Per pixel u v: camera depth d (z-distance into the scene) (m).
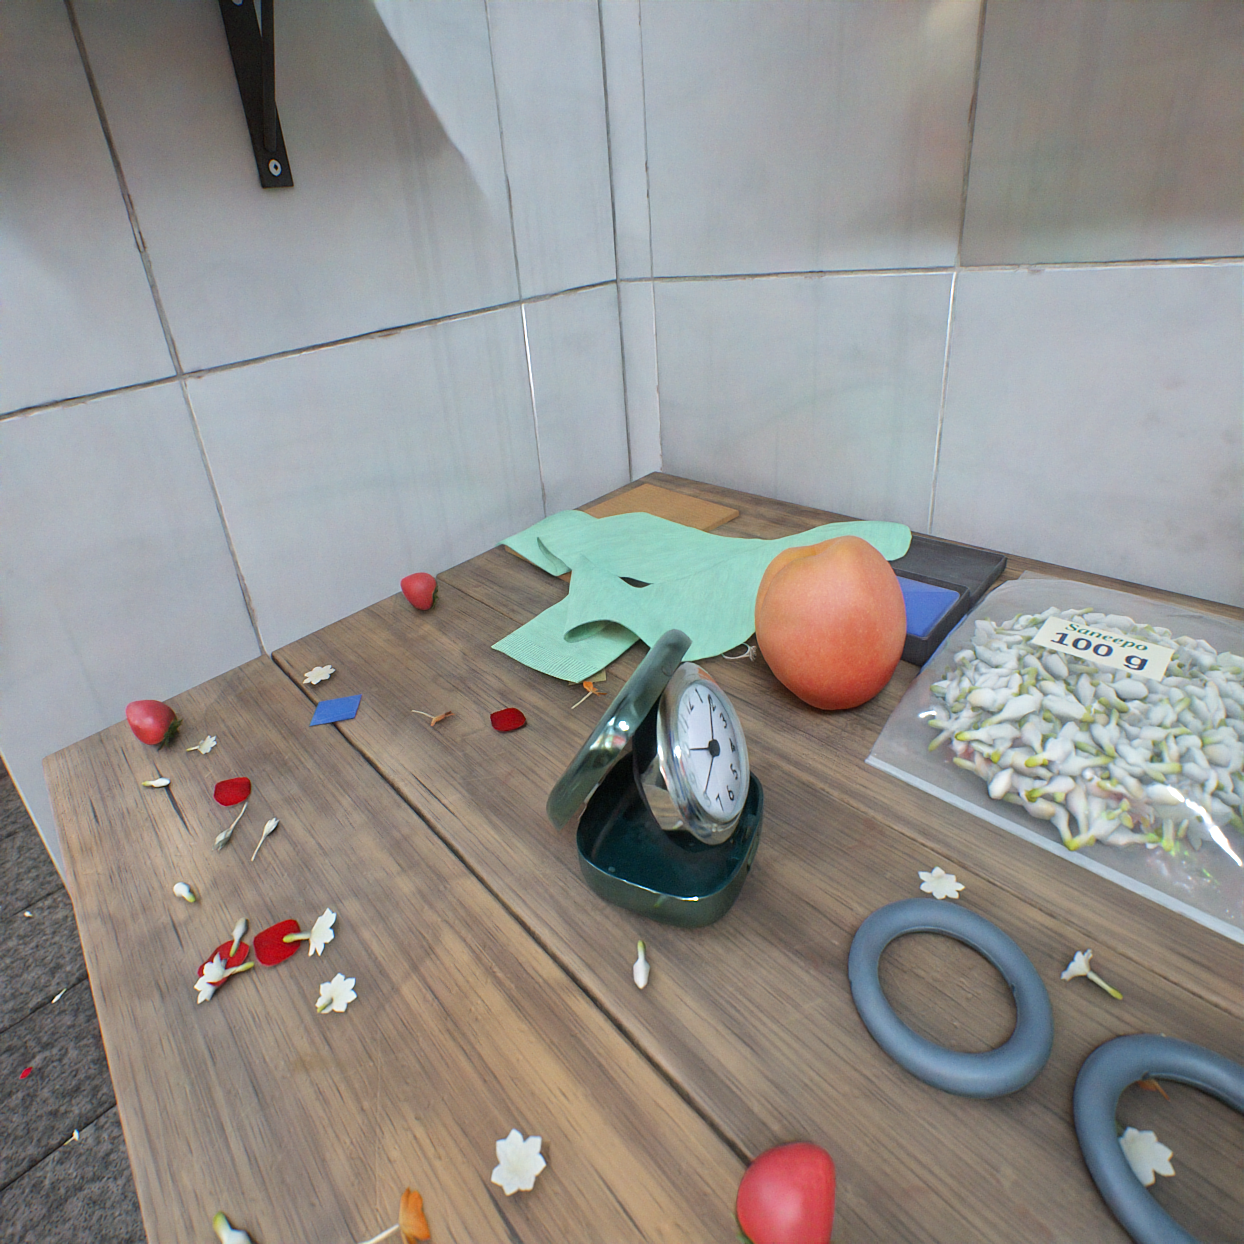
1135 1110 0.207
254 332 0.497
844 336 0.556
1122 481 0.447
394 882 0.313
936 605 0.428
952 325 0.495
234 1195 0.215
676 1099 0.224
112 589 0.473
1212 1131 0.201
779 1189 0.178
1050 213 0.432
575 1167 0.211
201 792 0.383
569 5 0.611
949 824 0.305
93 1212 0.962
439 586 0.539
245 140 0.467
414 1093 0.235
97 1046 1.170
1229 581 0.422
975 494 0.518
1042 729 0.303
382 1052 0.248
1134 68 0.384
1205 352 0.398
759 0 0.524
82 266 0.424
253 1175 0.220
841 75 0.498
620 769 0.333
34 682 0.454
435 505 0.630
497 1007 0.257
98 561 0.463
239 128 0.463
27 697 0.453
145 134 0.430
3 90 0.384
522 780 0.361
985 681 0.330
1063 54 0.404
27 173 0.398
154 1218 0.213
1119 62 0.388
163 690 0.508
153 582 0.489
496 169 0.598
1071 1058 0.221
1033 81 0.418
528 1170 0.208
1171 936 0.251
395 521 0.606
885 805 0.319
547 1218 0.201
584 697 0.409
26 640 0.446
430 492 0.624
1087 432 0.453
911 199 0.488
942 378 0.510
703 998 0.252
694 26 0.570
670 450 0.739
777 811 0.323
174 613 0.502
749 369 0.633
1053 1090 0.214
